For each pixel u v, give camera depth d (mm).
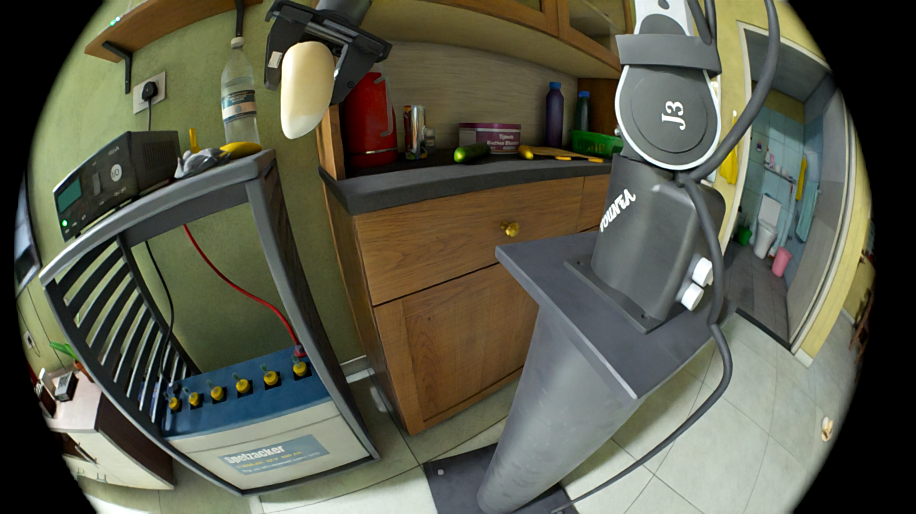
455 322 604
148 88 255
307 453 526
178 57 287
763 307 1071
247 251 647
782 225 1514
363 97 488
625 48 85
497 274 597
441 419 781
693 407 699
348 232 460
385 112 521
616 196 147
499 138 678
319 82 182
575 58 673
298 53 160
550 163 579
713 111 70
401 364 560
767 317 970
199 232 539
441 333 596
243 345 737
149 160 253
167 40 229
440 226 461
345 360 1006
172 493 318
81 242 105
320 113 210
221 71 394
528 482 290
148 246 427
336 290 863
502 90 836
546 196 576
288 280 334
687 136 87
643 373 103
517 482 307
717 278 85
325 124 438
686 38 57
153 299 458
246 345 744
